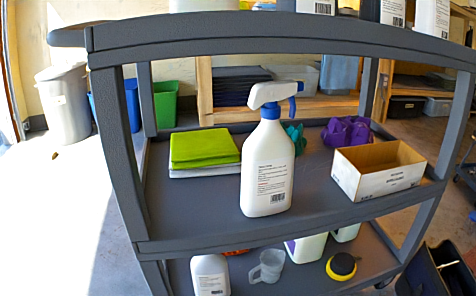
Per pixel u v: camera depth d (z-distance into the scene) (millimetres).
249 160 494
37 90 2056
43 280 820
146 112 761
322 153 782
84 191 1399
